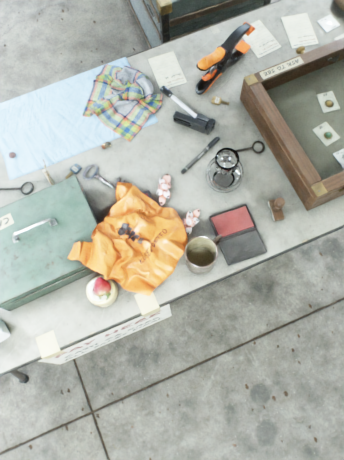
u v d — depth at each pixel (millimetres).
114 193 1271
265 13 1461
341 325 1847
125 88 1382
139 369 1819
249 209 1240
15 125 1355
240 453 1706
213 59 1261
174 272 1190
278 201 1164
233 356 1823
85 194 1273
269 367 1804
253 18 1456
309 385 1777
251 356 1820
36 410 1783
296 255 1951
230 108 1348
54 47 2365
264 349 1827
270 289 1907
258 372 1799
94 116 1355
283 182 1263
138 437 1737
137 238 1133
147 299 1168
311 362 1804
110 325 1150
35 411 1782
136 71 1393
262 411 1752
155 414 1762
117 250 1119
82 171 1297
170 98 1367
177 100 1316
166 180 1264
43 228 1147
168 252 1152
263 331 1851
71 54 2347
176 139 1320
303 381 1782
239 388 1782
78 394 1797
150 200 1216
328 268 1927
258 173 1275
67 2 2463
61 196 1174
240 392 1777
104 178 1287
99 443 1735
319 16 1449
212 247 1149
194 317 1880
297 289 1902
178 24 1901
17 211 1165
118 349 1848
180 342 1848
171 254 1155
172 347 1843
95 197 1269
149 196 1231
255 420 1742
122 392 1793
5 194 1282
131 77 1390
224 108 1349
